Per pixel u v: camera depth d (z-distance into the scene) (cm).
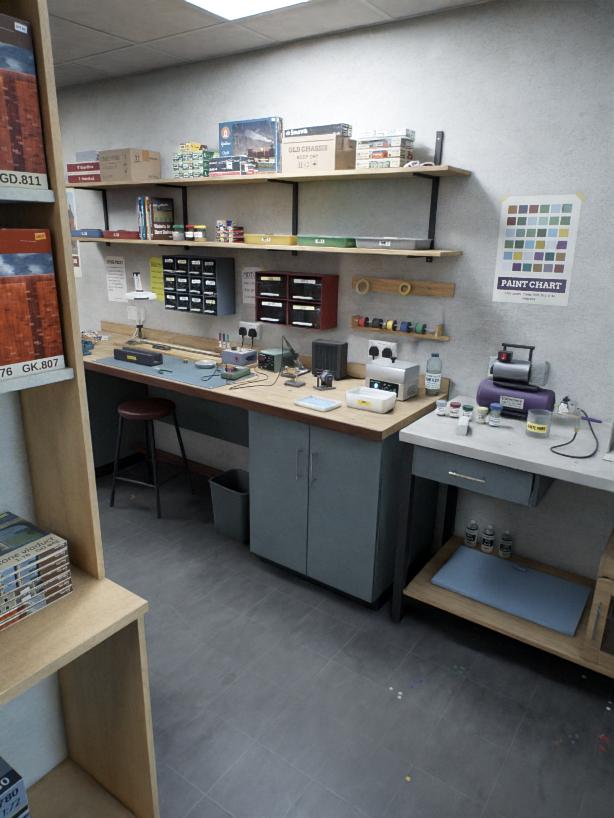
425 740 184.9
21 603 116.7
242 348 312.2
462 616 222.3
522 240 231.0
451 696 202.6
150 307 372.8
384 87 249.1
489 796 167.0
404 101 245.5
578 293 223.8
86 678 146.6
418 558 277.2
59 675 155.8
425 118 242.0
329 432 230.1
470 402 251.3
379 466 219.9
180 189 332.9
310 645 226.1
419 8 226.5
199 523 317.6
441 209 247.2
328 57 260.8
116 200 367.4
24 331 107.6
